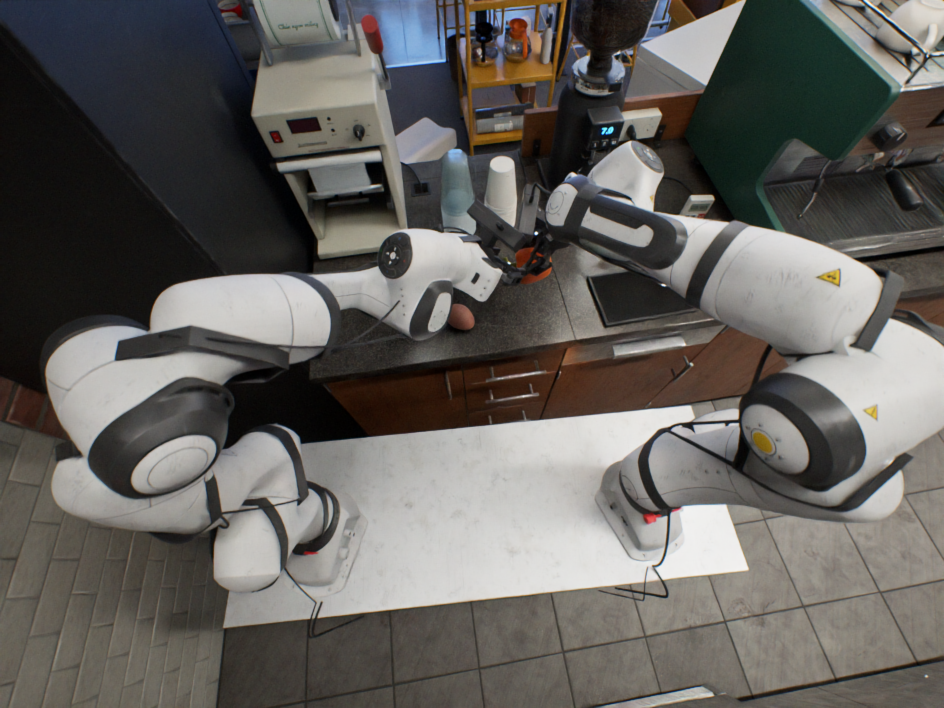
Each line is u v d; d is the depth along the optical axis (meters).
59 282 0.680
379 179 1.054
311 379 0.996
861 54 0.755
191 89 0.697
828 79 0.816
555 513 0.975
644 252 0.495
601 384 1.419
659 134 1.344
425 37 3.424
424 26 3.505
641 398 1.635
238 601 0.904
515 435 1.064
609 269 1.130
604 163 0.669
